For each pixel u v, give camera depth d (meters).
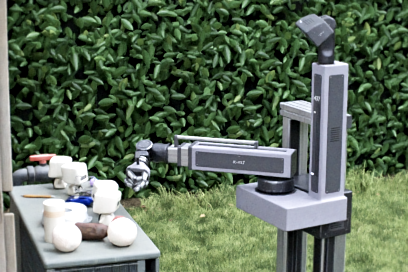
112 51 6.428
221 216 6.295
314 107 3.764
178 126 6.700
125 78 6.475
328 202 3.805
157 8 6.526
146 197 6.709
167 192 6.852
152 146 4.034
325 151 3.762
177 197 6.353
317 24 3.573
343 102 3.758
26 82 6.296
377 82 7.038
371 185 6.826
